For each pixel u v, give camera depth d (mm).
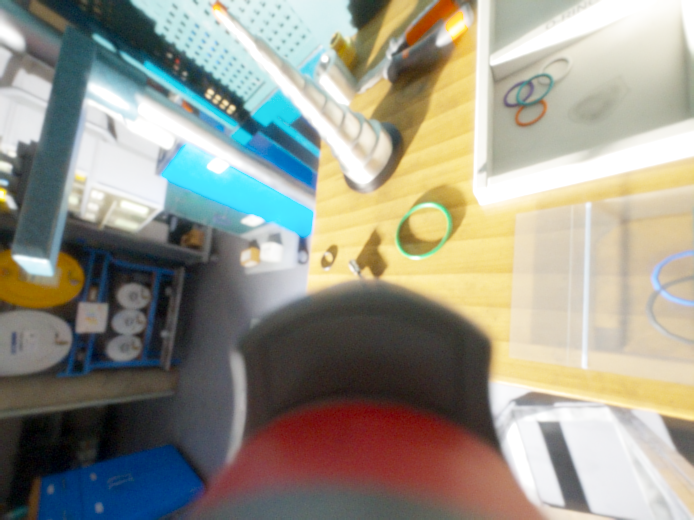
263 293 2224
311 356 55
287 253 1733
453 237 284
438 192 303
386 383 54
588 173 206
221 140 663
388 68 356
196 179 1098
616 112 204
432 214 305
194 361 3056
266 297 2182
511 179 227
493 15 272
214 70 621
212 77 640
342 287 56
